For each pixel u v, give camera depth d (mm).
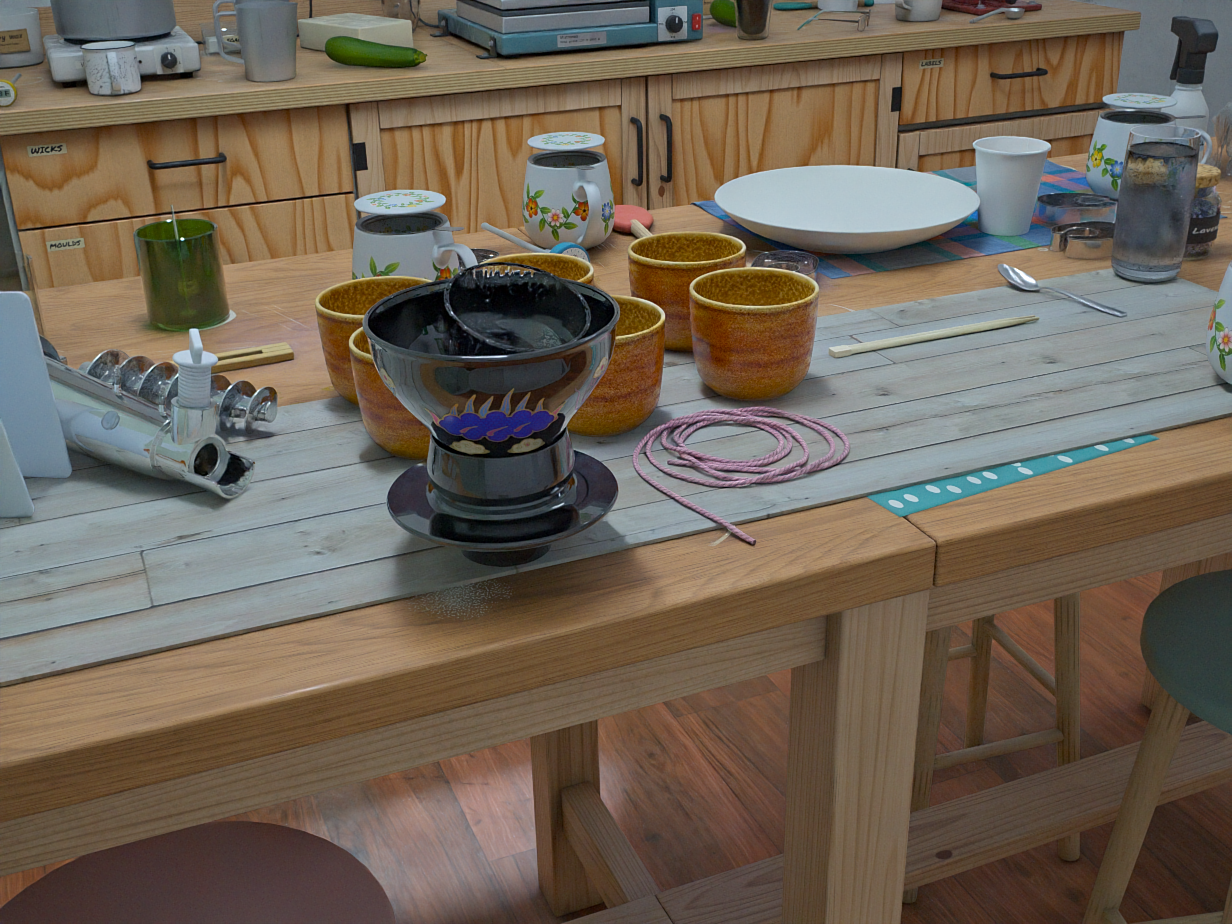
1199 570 2076
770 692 2298
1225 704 1179
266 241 2516
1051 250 1442
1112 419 1040
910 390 1099
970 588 1007
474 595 830
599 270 1411
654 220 1578
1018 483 953
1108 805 1664
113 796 800
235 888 996
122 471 990
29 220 2347
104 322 1294
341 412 1080
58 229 2370
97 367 1050
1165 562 1080
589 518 825
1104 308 1257
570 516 830
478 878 1910
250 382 1150
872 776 1014
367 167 2529
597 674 904
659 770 2117
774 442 1014
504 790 2081
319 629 799
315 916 969
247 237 2500
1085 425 1031
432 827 2008
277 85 2414
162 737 719
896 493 942
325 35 2724
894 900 1079
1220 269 1375
